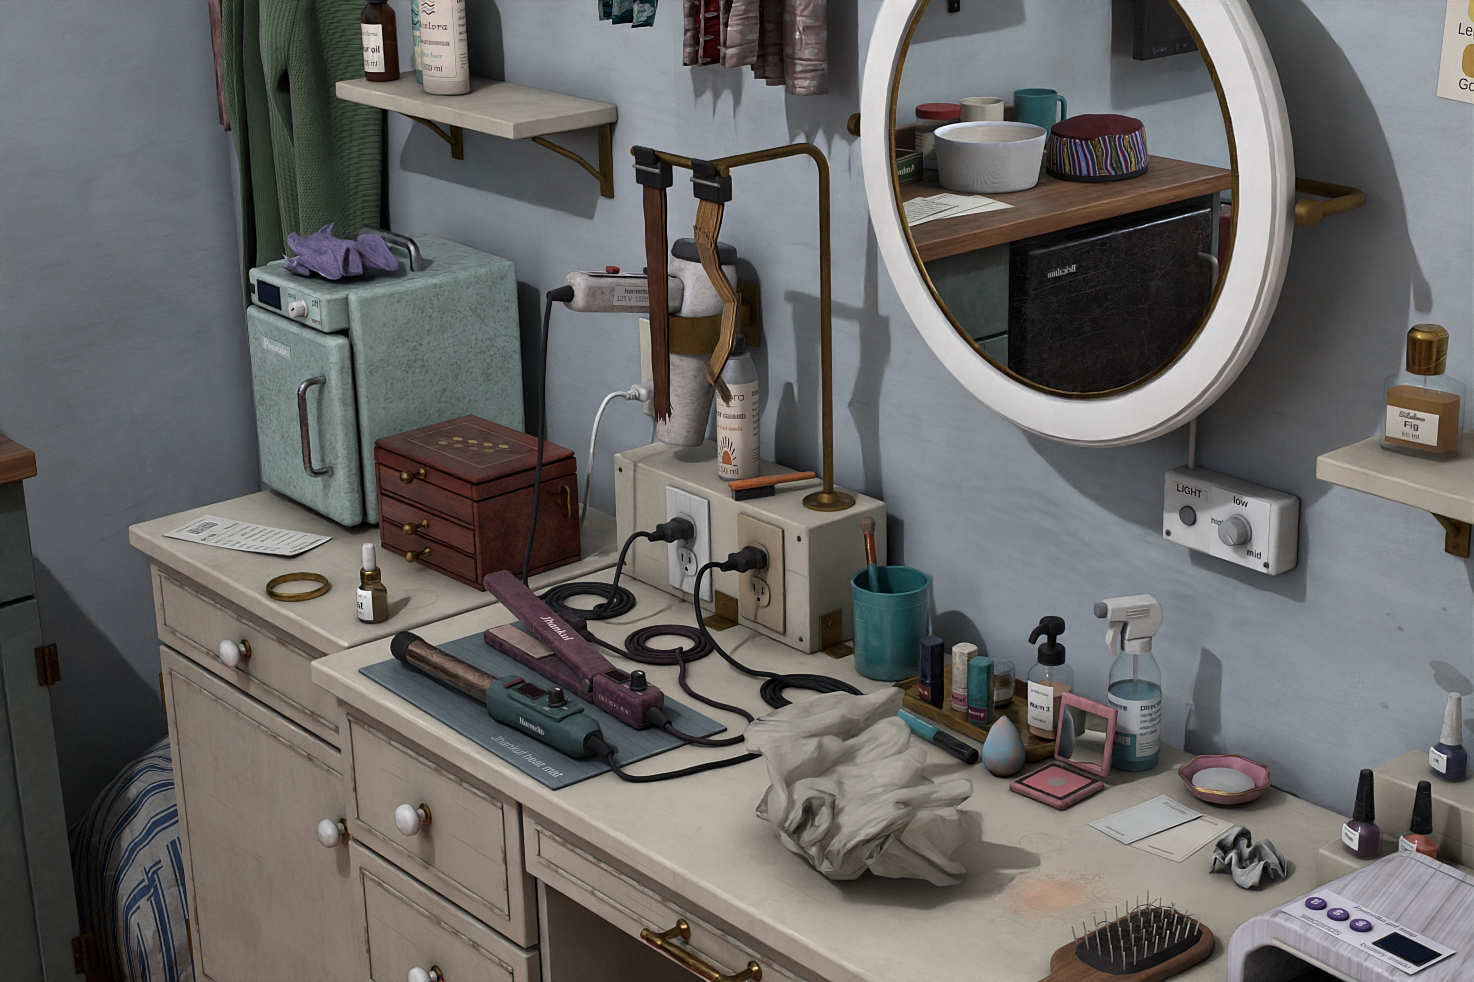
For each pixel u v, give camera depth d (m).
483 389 2.957
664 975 2.484
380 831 2.547
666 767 2.293
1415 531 2.070
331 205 3.135
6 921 3.079
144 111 3.439
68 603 3.546
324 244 2.892
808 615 2.519
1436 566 2.062
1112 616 2.214
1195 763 2.235
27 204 3.361
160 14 3.420
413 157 3.157
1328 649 2.173
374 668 2.518
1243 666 2.255
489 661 2.528
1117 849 2.119
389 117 3.180
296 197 3.164
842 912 2.027
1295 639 2.200
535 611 2.496
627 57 2.761
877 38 2.262
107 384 3.503
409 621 2.646
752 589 2.569
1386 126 1.999
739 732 2.361
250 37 3.112
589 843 2.234
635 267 2.840
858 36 2.460
